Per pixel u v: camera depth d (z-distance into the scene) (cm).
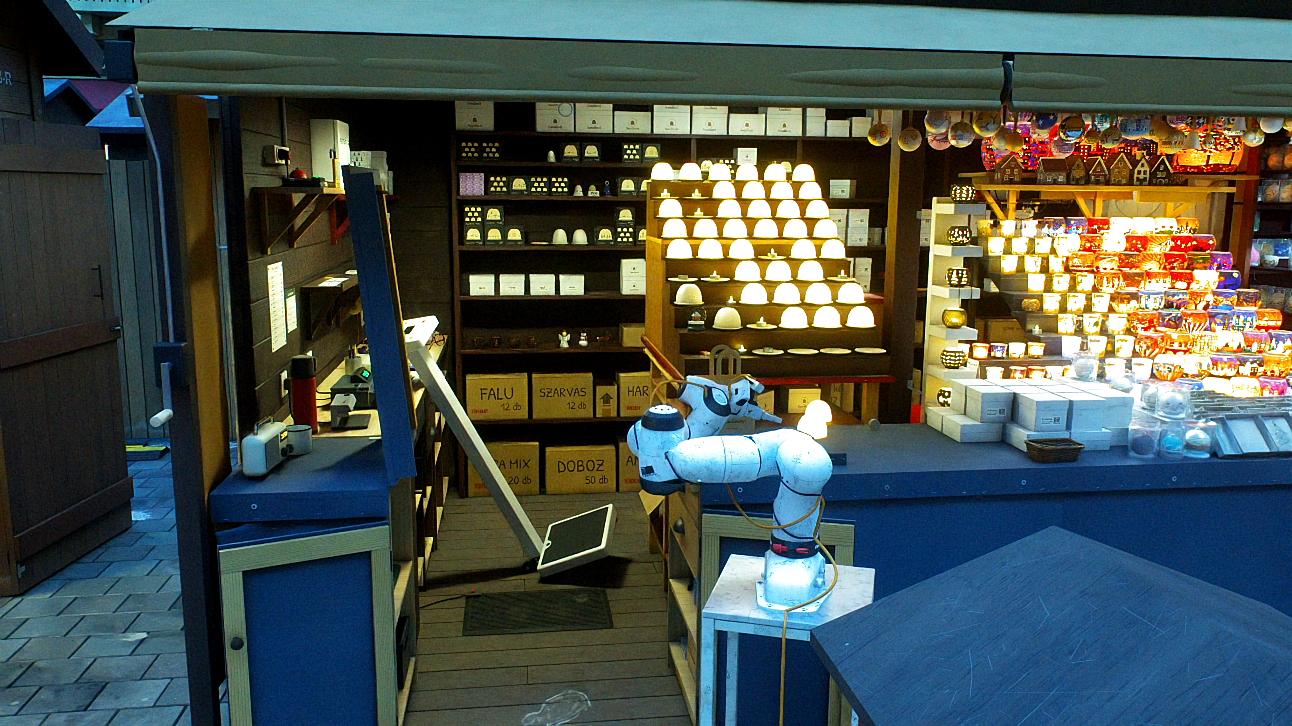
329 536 260.3
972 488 294.0
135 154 949.2
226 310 659.7
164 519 512.6
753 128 539.7
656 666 358.0
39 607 404.0
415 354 404.1
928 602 74.8
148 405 662.9
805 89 237.0
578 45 228.2
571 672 353.0
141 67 216.1
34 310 421.3
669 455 230.1
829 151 571.6
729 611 226.1
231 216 302.7
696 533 290.5
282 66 220.1
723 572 249.3
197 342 284.1
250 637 256.2
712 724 231.0
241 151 300.2
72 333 444.8
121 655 363.6
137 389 660.2
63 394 442.2
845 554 272.6
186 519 256.0
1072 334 400.4
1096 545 76.8
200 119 286.7
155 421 234.3
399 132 537.3
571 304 565.8
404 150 538.7
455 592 422.7
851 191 562.5
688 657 331.0
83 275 456.4
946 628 70.7
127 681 344.1
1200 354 388.1
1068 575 71.4
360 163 454.6
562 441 576.7
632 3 291.4
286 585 258.5
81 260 454.7
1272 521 312.1
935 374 363.8
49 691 336.8
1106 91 247.6
